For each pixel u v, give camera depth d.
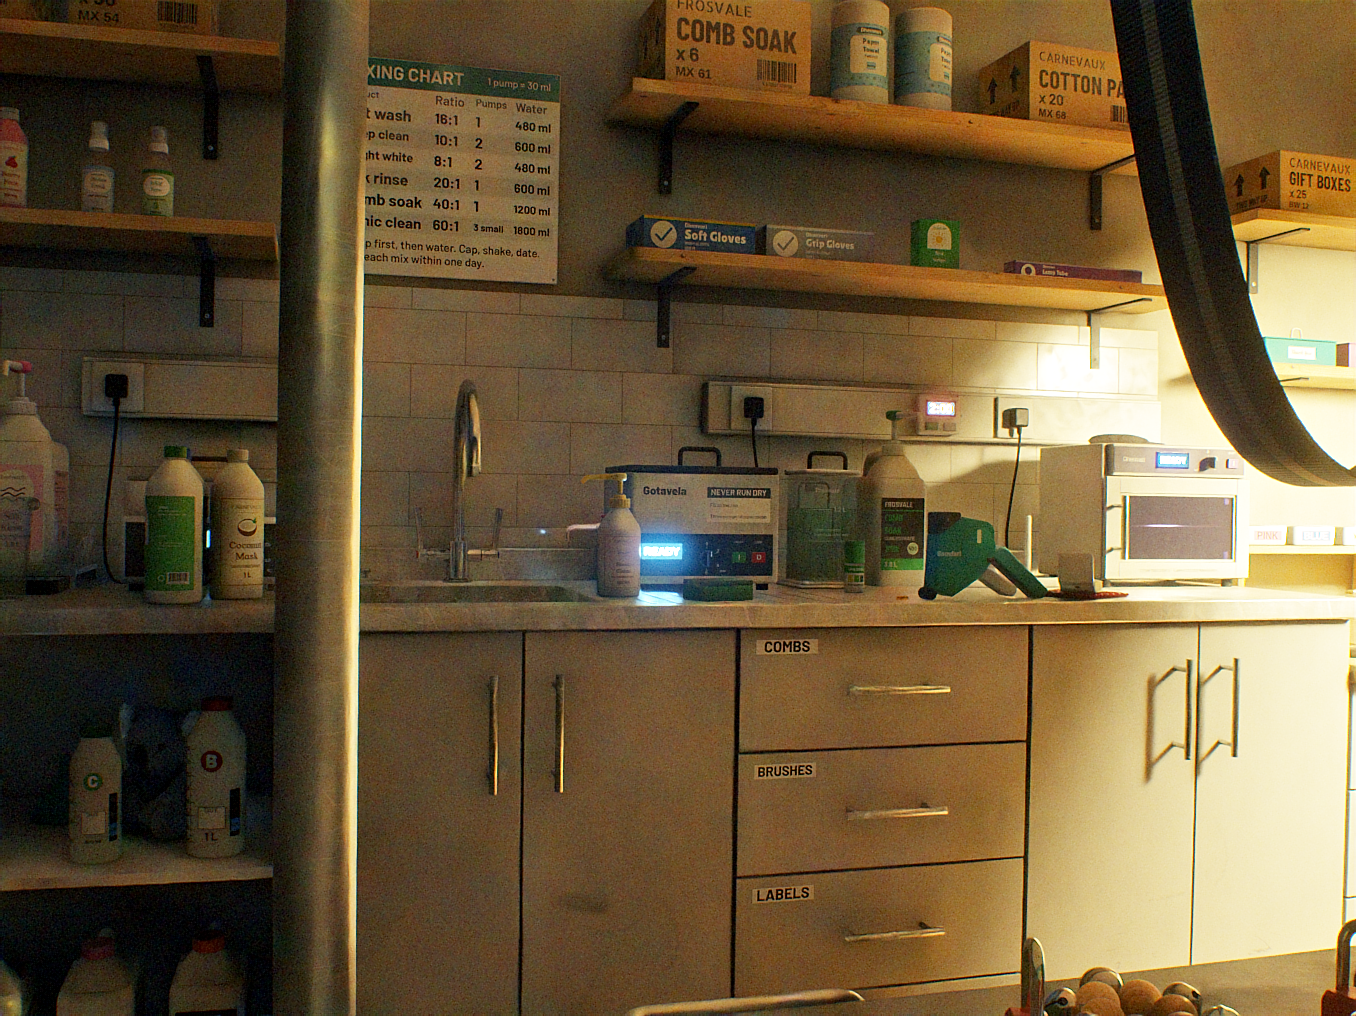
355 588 0.390
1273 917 2.246
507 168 2.445
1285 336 2.938
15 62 2.158
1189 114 0.486
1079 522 2.527
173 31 2.100
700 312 2.554
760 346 2.588
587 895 1.915
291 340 0.381
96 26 2.055
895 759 2.047
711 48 2.347
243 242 2.175
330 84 0.380
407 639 1.842
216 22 2.232
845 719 2.024
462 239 2.423
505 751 1.881
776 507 2.276
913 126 2.485
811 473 2.343
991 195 2.732
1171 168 0.502
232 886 2.308
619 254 2.517
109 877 1.765
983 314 2.729
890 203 2.670
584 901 1.914
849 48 2.481
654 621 1.918
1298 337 2.948
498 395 2.448
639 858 1.936
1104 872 2.152
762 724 1.987
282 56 2.344
